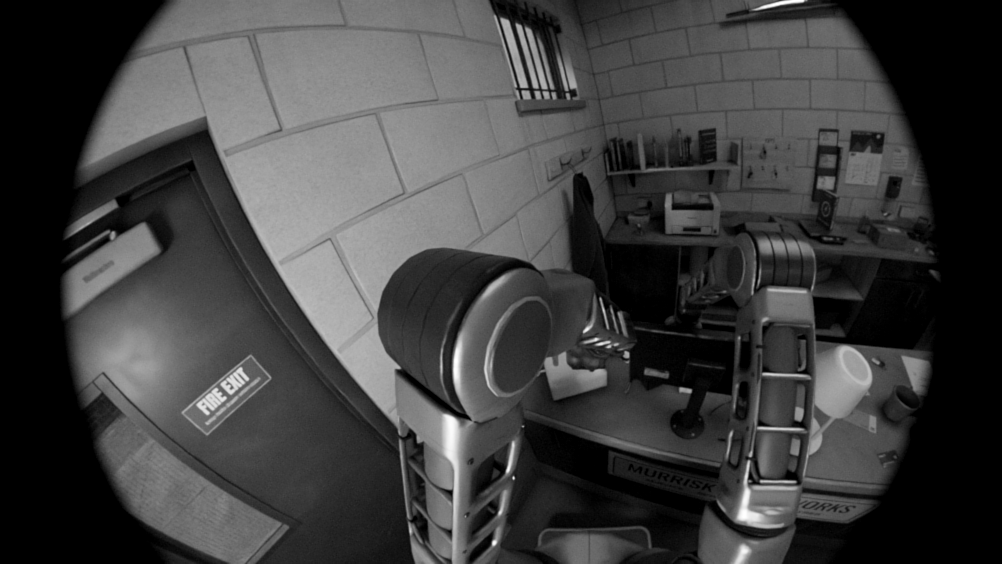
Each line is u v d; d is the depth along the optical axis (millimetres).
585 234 1393
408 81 587
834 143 1083
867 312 1078
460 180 787
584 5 1540
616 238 2114
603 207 2093
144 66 162
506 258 169
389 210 604
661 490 921
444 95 691
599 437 826
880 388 453
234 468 390
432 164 694
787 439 202
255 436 442
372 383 594
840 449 419
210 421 364
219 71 262
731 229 1720
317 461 562
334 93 446
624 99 1870
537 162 1157
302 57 372
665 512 1037
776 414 217
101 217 183
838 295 1231
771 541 157
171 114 222
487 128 863
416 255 200
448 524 206
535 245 1189
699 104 1575
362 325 570
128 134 175
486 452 179
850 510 375
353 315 551
